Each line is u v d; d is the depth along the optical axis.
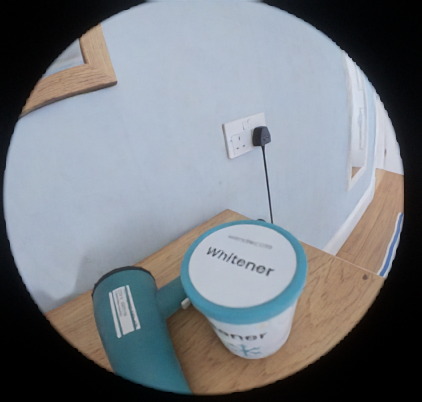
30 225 0.244
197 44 0.325
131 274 0.203
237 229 0.179
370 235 1.166
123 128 0.294
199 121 0.370
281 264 0.128
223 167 0.433
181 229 0.407
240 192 0.486
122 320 0.153
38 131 0.226
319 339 0.149
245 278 0.125
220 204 0.456
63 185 0.263
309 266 0.233
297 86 0.525
